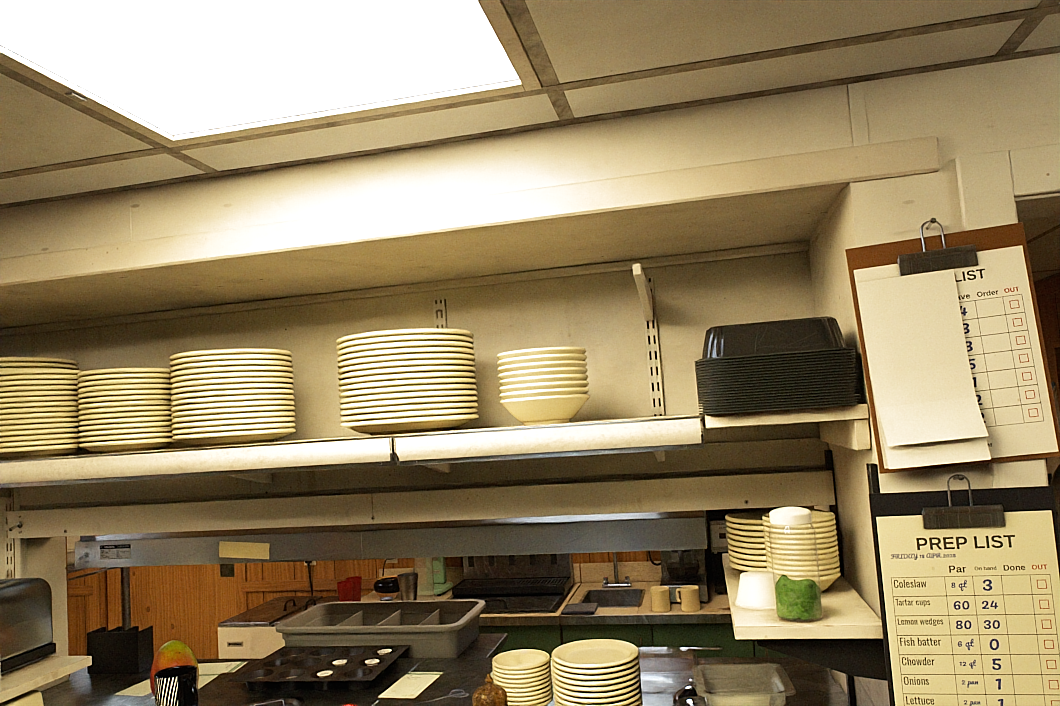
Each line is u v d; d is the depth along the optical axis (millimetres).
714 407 1166
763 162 1156
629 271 1640
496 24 903
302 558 1793
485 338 1699
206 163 1300
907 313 1089
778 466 1540
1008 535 1049
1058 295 3279
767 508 1572
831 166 1135
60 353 1931
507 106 1148
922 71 1118
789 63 1067
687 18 921
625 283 1640
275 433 1490
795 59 1056
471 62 1012
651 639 3449
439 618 2270
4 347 1968
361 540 1766
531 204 1229
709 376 1172
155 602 4798
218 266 1431
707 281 1604
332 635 2072
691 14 912
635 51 1000
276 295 1761
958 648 1053
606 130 1219
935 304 1082
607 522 1649
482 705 1434
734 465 1558
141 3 826
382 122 1176
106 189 1388
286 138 1214
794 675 1682
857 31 987
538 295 1679
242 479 1790
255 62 972
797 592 1128
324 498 1699
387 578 4189
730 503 1516
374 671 1803
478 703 1440
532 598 3841
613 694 1392
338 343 1453
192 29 885
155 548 1877
